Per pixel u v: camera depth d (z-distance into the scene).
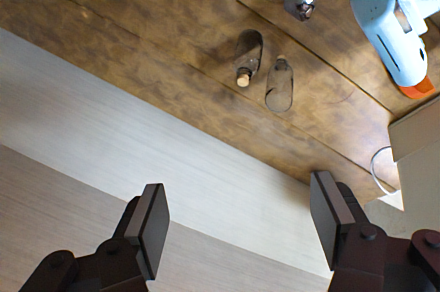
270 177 0.728
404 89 0.474
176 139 0.642
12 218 0.335
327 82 0.507
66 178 0.487
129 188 0.545
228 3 0.431
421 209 0.417
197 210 0.594
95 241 0.387
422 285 0.083
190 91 0.589
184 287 0.399
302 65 0.491
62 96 0.554
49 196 0.417
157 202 0.126
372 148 0.613
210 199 0.619
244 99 0.578
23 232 0.326
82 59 0.572
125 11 0.472
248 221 0.641
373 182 0.706
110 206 0.487
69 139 0.527
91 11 0.483
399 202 0.983
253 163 0.720
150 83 0.592
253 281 0.506
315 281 0.631
